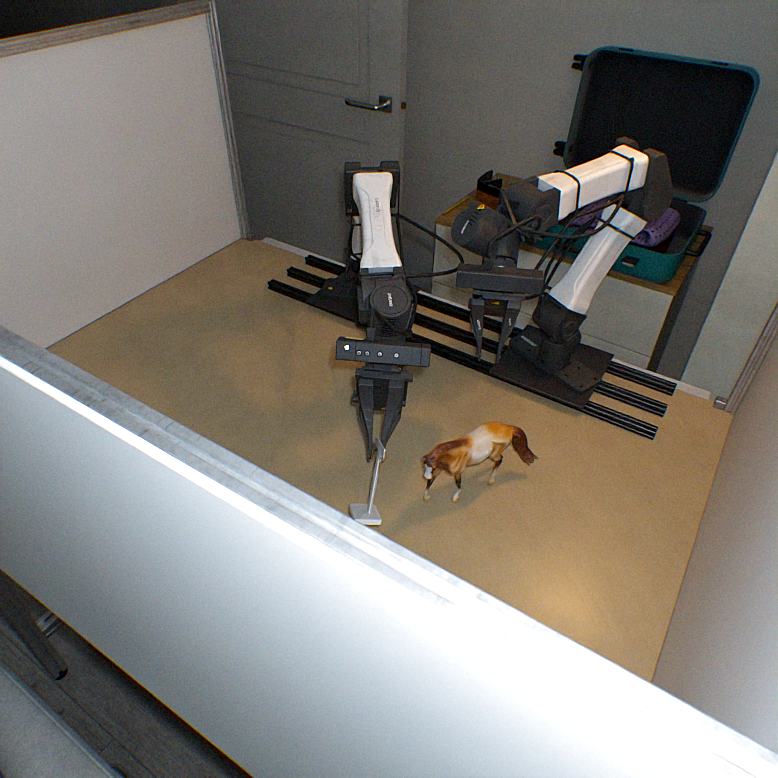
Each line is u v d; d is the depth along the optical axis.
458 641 0.256
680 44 1.839
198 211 1.536
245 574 0.351
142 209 1.393
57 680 1.661
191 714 0.703
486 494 1.030
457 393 1.223
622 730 0.229
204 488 0.314
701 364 1.716
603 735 0.234
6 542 0.747
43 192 1.187
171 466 0.324
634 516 1.000
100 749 1.535
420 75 2.357
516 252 0.974
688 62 1.842
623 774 0.242
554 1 1.964
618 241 1.089
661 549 0.953
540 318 1.170
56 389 0.368
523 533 0.972
